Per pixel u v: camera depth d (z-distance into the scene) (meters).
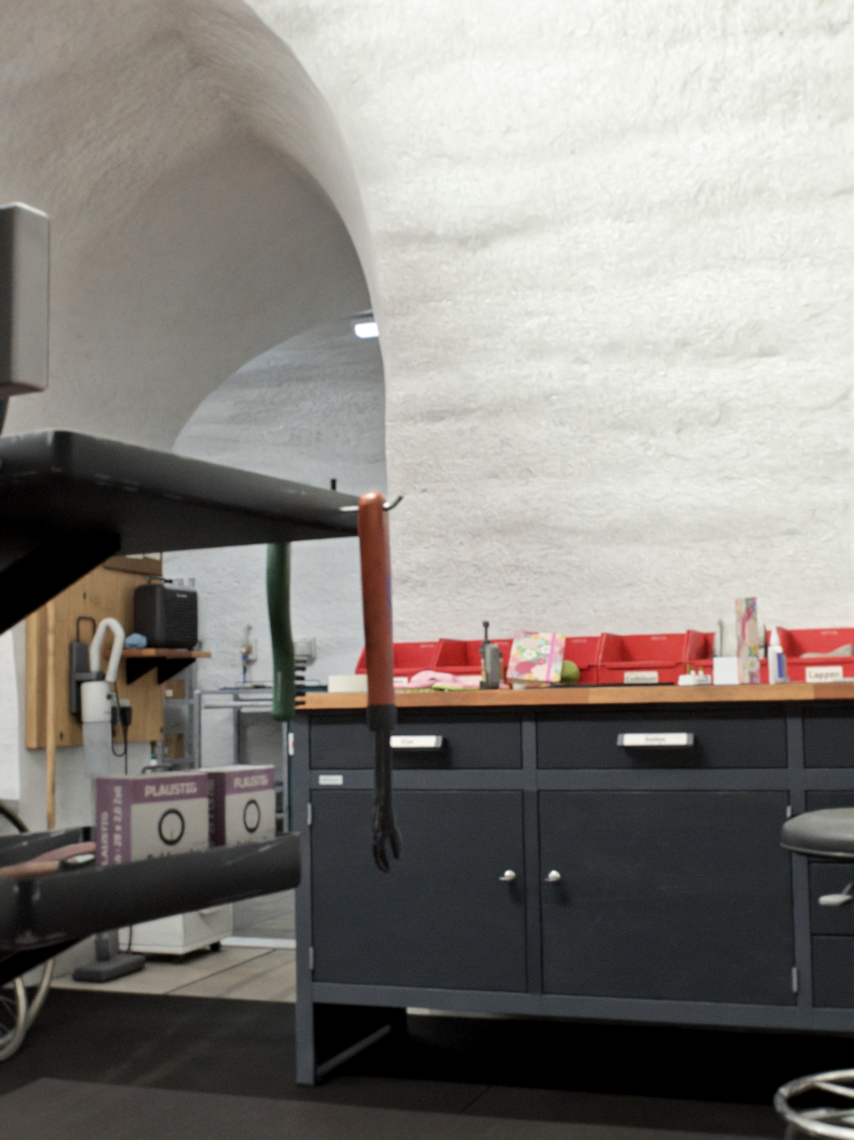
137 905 1.076
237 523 1.197
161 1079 3.096
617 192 3.247
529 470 3.578
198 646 8.917
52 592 1.274
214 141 4.082
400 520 3.715
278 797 8.359
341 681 3.174
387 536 1.241
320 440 8.117
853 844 2.001
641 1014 2.793
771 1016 2.709
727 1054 3.218
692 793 2.794
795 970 2.695
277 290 4.998
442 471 3.642
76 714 4.408
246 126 4.056
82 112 3.817
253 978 4.227
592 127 3.183
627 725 2.847
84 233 4.166
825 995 2.680
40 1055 3.323
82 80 3.723
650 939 2.799
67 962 4.350
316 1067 3.030
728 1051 3.245
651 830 2.815
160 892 1.101
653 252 3.301
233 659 8.877
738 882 2.750
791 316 3.259
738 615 2.843
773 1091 2.908
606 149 3.208
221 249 4.614
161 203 4.250
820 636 3.363
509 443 3.575
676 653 3.474
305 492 1.211
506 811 2.918
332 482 1.303
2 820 4.190
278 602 1.382
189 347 4.927
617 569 3.548
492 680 2.967
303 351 7.314
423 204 3.382
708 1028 3.454
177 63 3.784
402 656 3.721
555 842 2.879
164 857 1.108
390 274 3.504
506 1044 3.360
